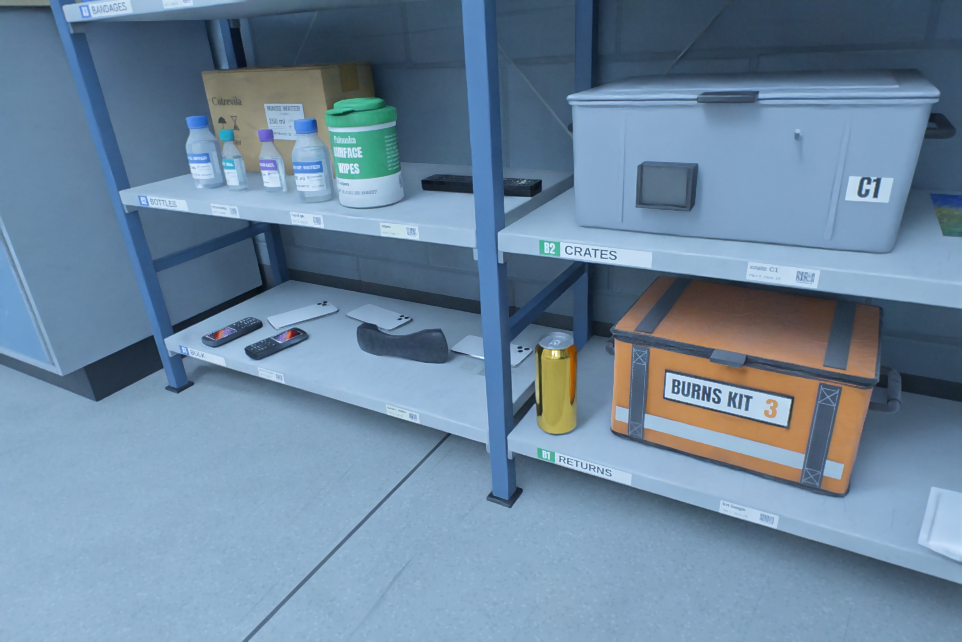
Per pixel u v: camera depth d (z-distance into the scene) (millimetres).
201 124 1191
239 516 1065
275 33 1446
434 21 1236
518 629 831
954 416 968
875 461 884
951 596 837
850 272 651
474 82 777
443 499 1072
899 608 825
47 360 1367
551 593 881
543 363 933
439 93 1295
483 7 734
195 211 1166
